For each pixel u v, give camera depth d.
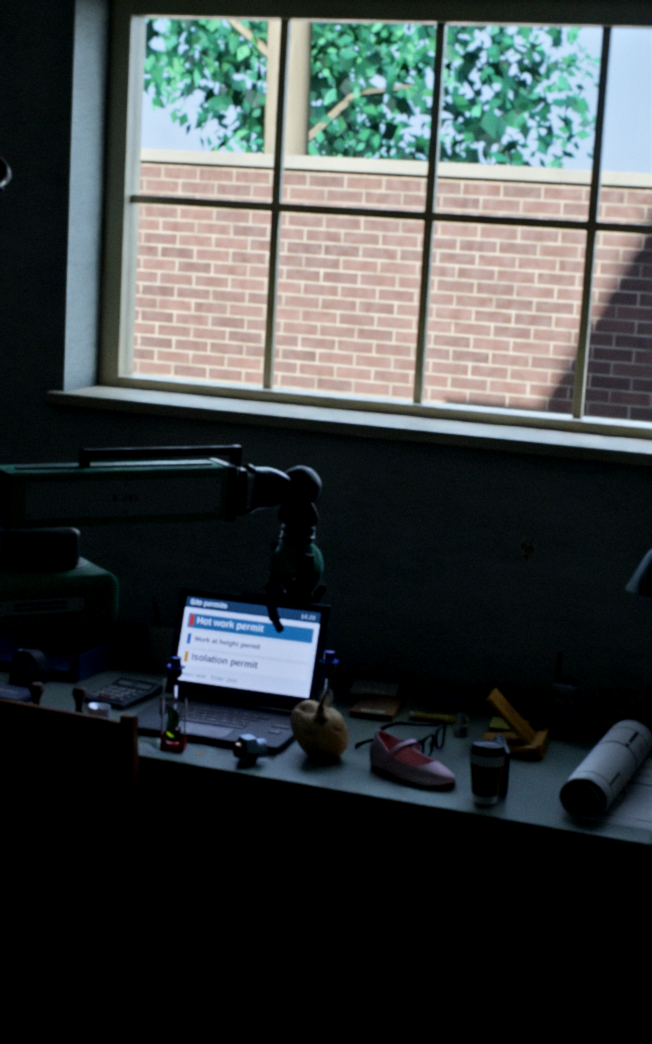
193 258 10.872
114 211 4.475
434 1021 3.786
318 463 4.197
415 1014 3.921
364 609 4.208
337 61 13.501
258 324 10.786
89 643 4.347
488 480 4.060
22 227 4.379
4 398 4.463
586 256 4.114
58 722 3.535
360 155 14.079
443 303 10.370
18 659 3.978
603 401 10.127
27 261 4.387
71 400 4.359
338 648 4.244
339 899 4.335
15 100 4.338
